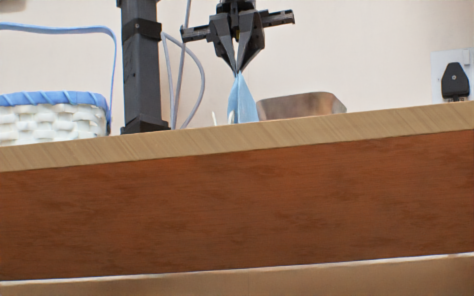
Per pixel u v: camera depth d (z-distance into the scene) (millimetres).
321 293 1864
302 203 1487
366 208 1518
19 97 1581
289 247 1735
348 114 1249
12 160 1339
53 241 1686
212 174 1354
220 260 1820
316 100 1285
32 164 1331
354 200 1477
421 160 1313
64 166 1320
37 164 1330
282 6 2003
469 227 1634
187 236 1658
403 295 1829
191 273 1928
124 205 1487
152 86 1861
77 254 1772
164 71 2031
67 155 1322
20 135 1577
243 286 1900
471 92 1872
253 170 1340
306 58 1969
